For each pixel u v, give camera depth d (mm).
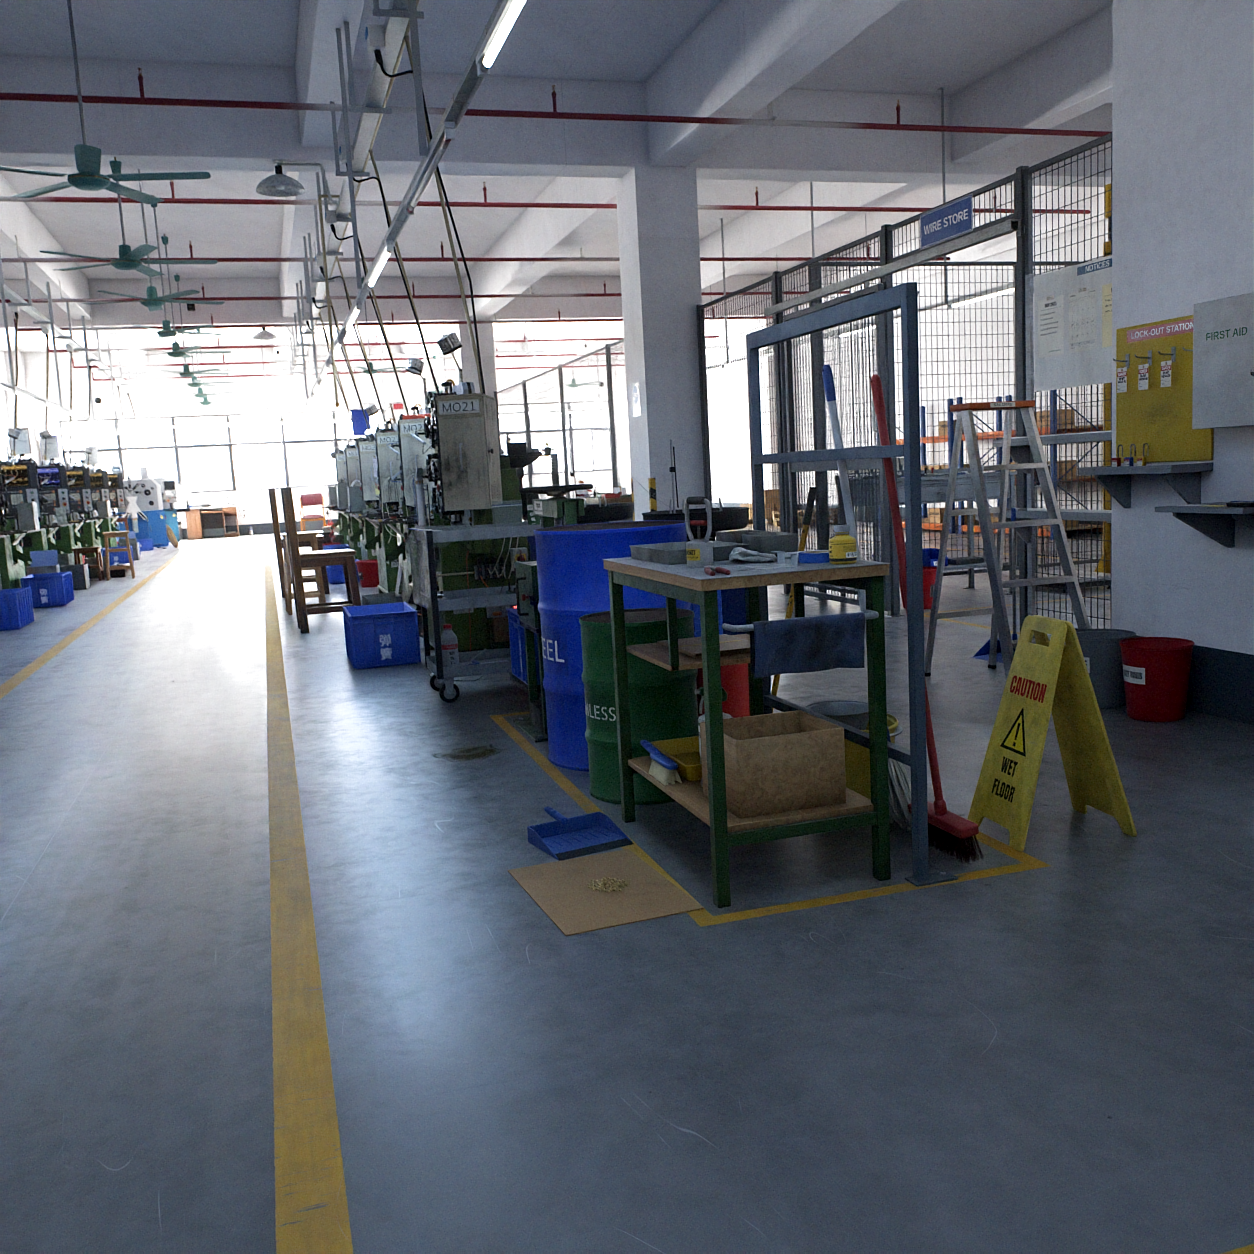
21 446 14338
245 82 9674
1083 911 2757
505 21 3155
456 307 20301
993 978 2433
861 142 11318
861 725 3718
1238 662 4485
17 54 9150
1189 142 4482
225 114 9658
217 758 4838
